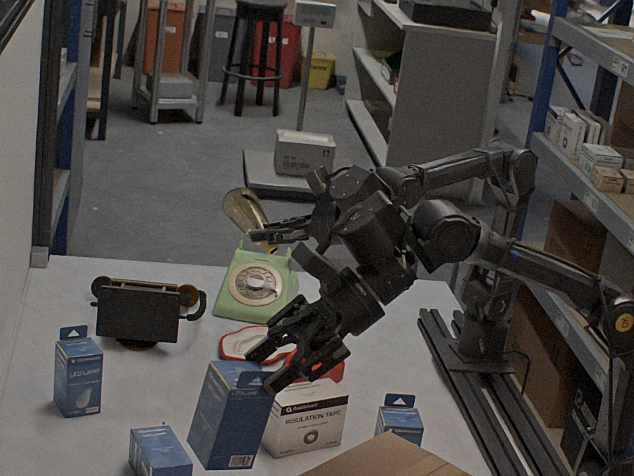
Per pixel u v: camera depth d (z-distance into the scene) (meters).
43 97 2.299
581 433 3.218
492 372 2.116
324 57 7.944
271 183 5.587
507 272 1.346
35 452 1.728
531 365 3.663
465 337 2.140
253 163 5.865
